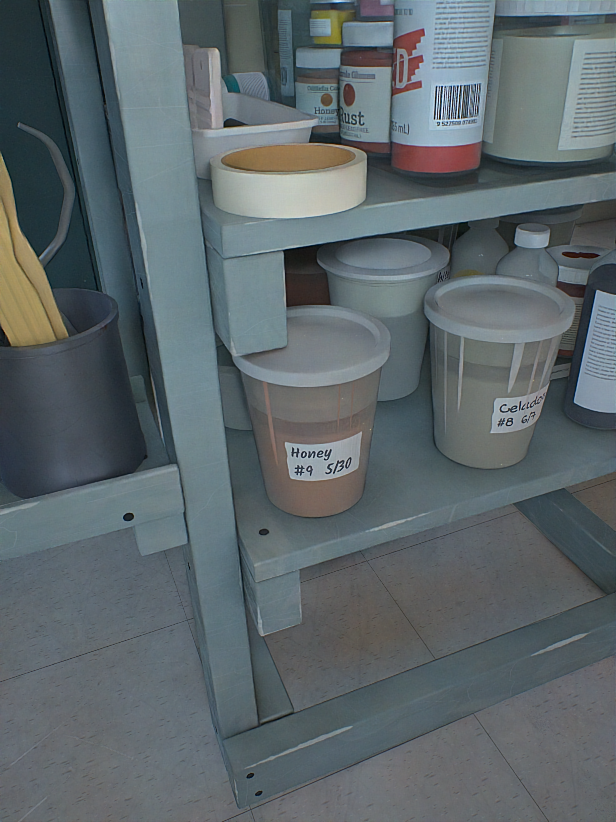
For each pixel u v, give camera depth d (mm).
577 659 759
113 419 473
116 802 789
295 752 638
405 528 541
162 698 905
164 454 523
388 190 423
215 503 508
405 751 832
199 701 900
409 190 422
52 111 1546
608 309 579
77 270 1736
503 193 424
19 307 391
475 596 1043
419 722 697
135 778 813
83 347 436
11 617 1034
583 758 818
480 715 871
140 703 900
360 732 664
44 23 1462
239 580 556
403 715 679
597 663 933
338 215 389
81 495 451
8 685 930
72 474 468
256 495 568
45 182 1610
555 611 1013
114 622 1020
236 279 387
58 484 469
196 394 457
